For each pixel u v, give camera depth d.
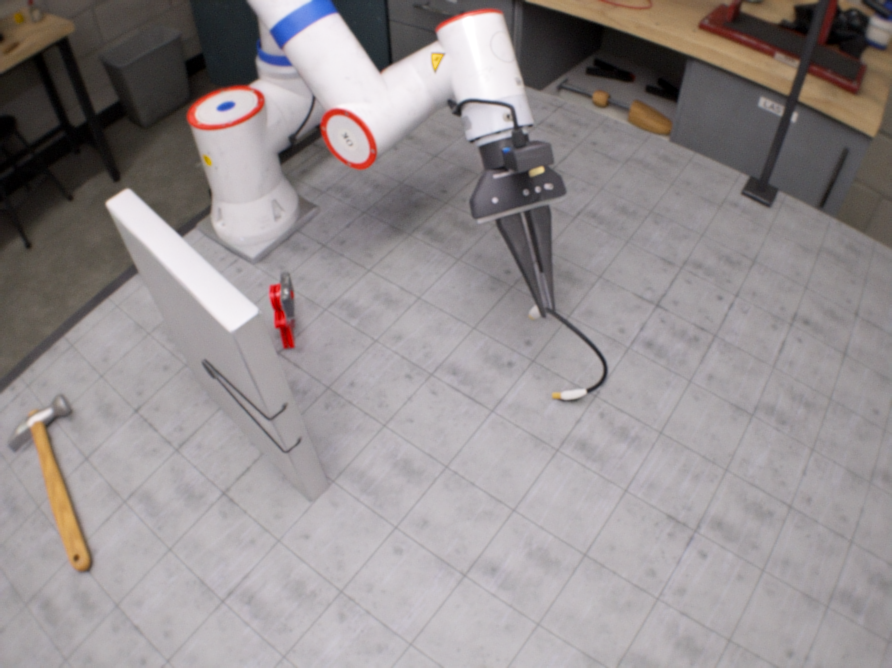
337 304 0.913
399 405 0.806
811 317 0.889
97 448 0.764
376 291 0.927
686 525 0.697
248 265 0.966
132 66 2.410
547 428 0.783
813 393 0.804
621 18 1.328
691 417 0.788
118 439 0.773
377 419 0.794
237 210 0.932
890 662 0.569
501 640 0.624
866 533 0.672
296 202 1.001
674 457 0.753
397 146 1.153
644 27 1.308
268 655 0.611
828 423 0.774
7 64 1.723
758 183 1.053
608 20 1.353
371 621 0.637
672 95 1.798
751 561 0.664
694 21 1.327
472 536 0.698
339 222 1.023
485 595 0.655
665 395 0.809
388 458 0.760
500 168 0.701
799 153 1.286
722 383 0.819
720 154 1.432
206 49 2.608
